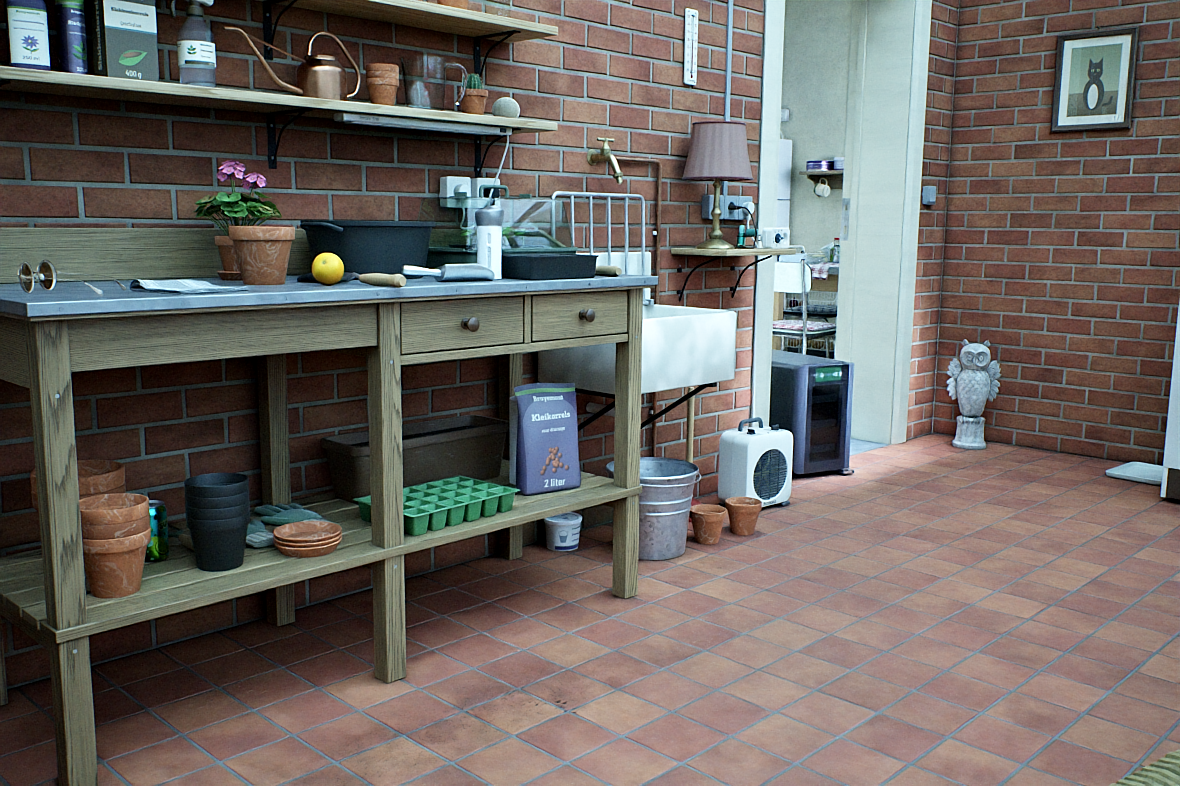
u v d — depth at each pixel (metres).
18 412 2.211
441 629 2.622
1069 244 4.634
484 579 2.992
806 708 2.216
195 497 2.069
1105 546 3.367
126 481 2.390
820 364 4.190
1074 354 4.668
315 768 1.952
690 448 3.602
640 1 3.378
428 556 3.034
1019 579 3.047
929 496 3.964
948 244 5.017
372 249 2.388
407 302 2.232
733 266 3.891
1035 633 2.639
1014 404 4.877
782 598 2.866
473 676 2.353
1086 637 2.622
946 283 5.042
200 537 2.086
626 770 1.957
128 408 2.373
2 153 2.132
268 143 2.535
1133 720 2.179
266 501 2.594
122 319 1.821
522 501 2.660
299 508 2.508
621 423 2.786
